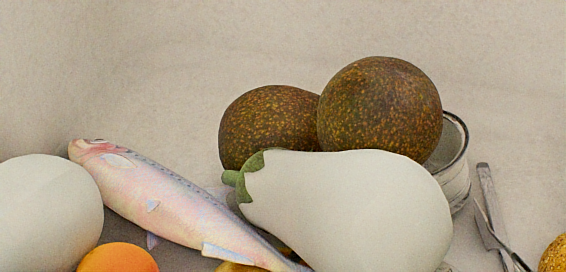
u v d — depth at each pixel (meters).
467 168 0.670
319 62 0.782
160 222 0.630
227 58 0.805
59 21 0.697
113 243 0.619
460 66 0.744
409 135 0.583
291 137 0.652
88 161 0.682
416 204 0.517
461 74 0.748
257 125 0.654
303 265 0.594
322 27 0.763
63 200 0.599
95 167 0.673
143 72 0.807
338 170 0.538
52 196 0.595
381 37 0.752
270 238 0.673
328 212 0.526
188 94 0.795
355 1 0.741
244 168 0.623
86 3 0.728
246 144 0.655
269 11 0.770
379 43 0.755
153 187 0.644
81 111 0.745
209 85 0.802
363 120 0.579
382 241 0.512
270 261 0.594
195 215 0.623
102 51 0.761
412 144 0.586
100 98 0.767
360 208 0.516
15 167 0.604
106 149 0.690
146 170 0.661
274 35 0.781
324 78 0.785
